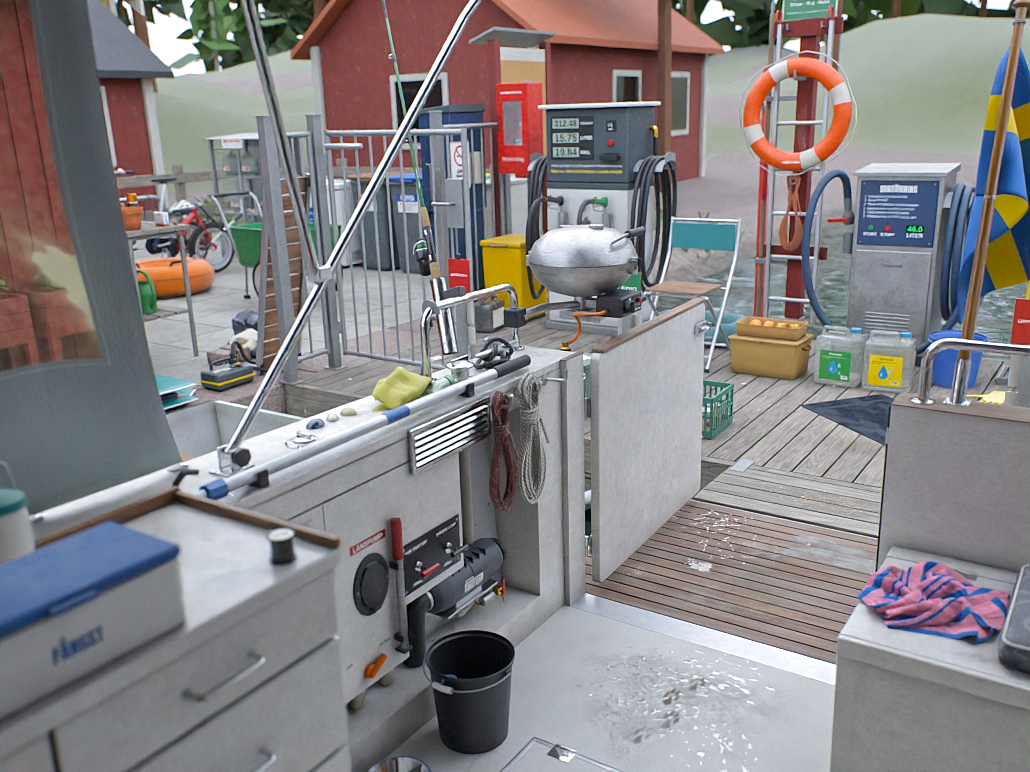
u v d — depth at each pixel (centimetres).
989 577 219.5
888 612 200.7
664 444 338.5
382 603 221.9
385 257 940.0
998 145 224.6
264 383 201.9
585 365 475.3
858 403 489.0
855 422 460.6
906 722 195.2
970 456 221.2
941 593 208.4
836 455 419.4
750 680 258.3
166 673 124.3
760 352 539.1
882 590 213.2
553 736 237.7
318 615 147.1
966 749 189.7
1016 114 238.9
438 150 642.5
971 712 187.2
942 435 223.4
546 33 749.3
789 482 391.1
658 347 322.6
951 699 188.7
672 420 342.3
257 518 155.7
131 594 119.2
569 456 285.5
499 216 735.6
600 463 294.2
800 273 602.3
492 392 249.6
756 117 576.6
